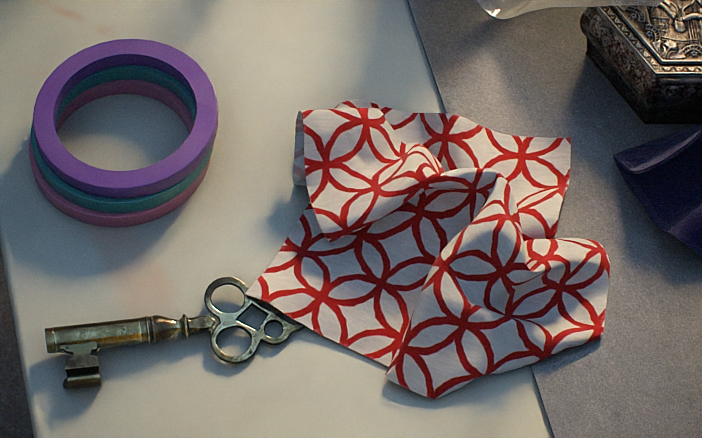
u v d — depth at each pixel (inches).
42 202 41.64
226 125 42.84
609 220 41.38
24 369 39.38
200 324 39.52
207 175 42.08
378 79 43.61
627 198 41.71
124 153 42.39
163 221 41.40
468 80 43.46
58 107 41.93
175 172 40.56
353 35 44.31
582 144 42.51
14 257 40.84
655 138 42.63
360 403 38.98
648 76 41.35
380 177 41.04
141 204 40.82
